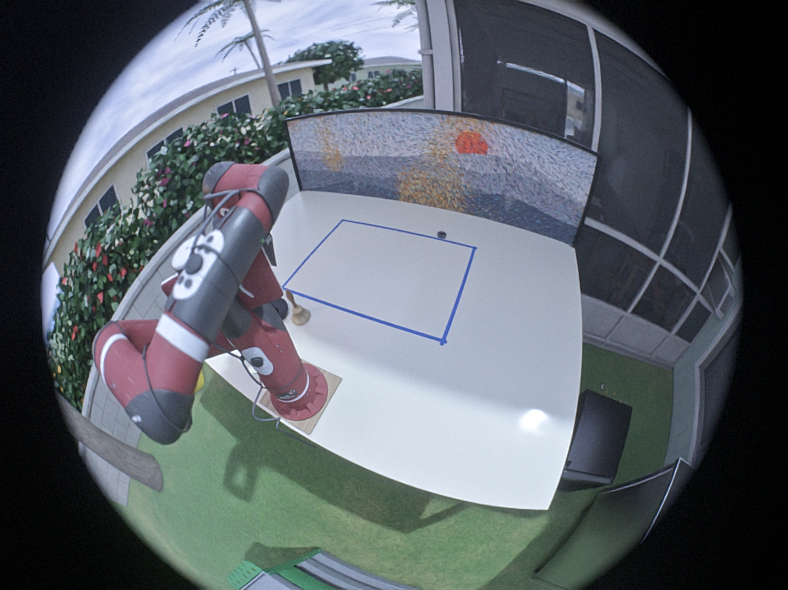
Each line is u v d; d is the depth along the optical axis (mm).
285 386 640
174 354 219
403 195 1484
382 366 860
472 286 1057
